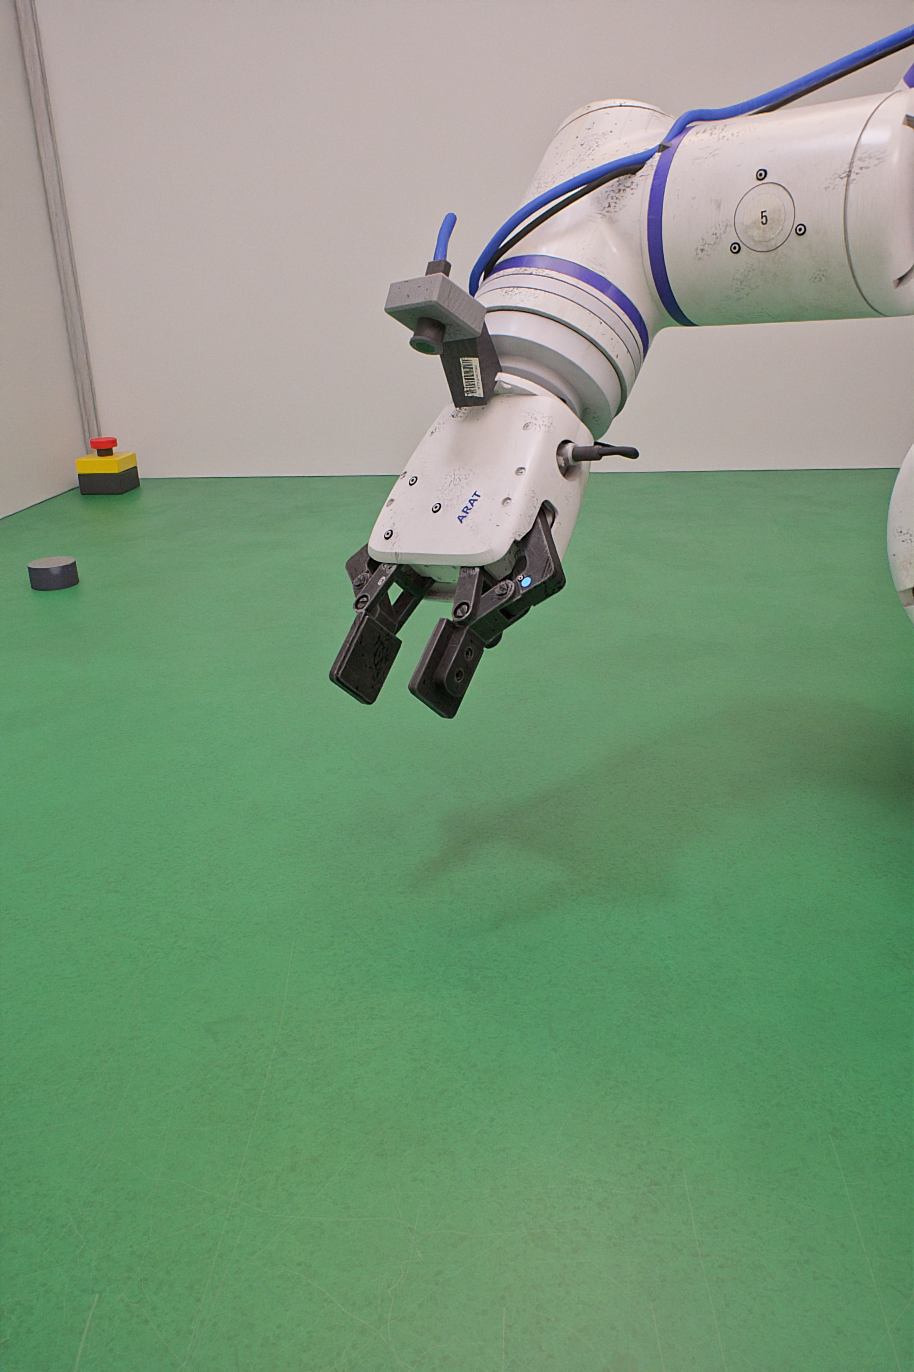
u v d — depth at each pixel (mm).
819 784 700
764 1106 441
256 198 1653
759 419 1657
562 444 564
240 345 1733
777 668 894
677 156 560
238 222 1669
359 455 1767
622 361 583
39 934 576
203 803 709
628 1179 409
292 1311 363
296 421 1762
